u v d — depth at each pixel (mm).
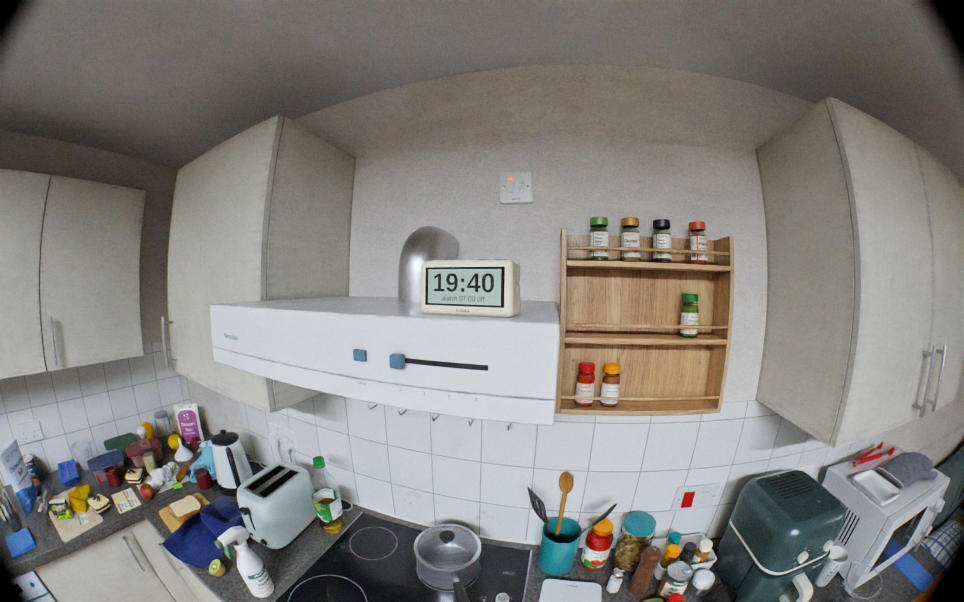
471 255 788
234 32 435
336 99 859
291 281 654
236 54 516
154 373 1010
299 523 704
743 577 362
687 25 443
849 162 261
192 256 650
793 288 482
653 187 666
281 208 605
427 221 814
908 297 216
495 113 757
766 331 588
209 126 825
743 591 334
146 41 306
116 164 722
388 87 828
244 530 464
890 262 237
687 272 650
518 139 745
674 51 549
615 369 648
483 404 315
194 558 435
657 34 507
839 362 318
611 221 698
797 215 450
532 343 300
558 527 708
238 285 585
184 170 676
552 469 744
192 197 653
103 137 555
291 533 659
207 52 461
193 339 660
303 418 953
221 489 775
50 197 335
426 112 806
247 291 576
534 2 483
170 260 698
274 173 573
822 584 223
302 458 971
